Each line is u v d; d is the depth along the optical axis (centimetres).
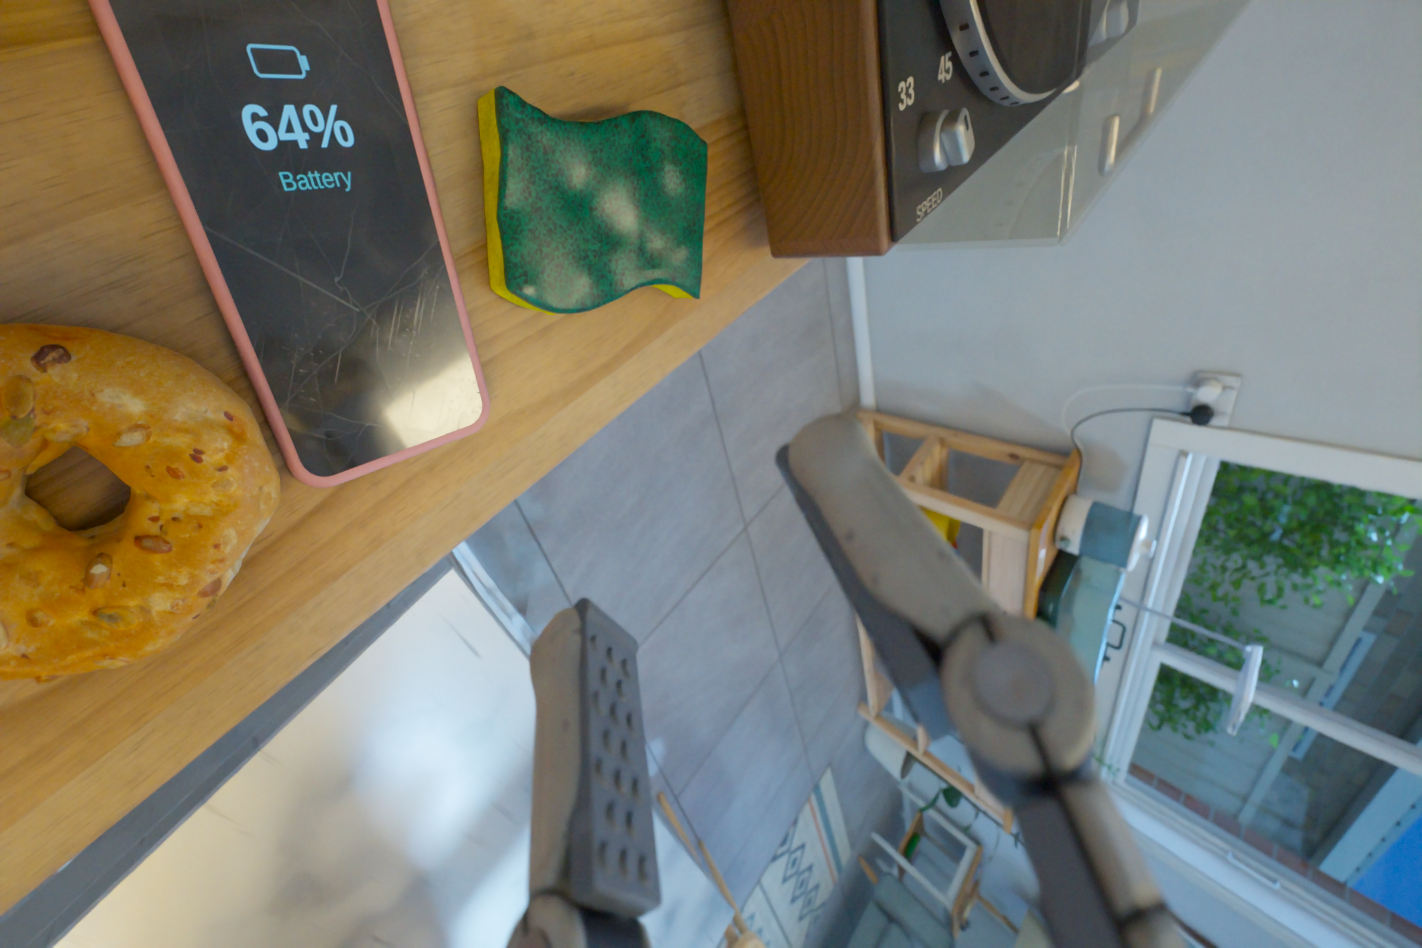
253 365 16.1
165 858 23.4
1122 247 114.7
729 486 154.1
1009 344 144.2
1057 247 124.1
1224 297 106.2
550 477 112.3
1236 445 115.7
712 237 29.0
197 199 14.5
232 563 15.7
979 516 140.7
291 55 15.2
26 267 13.4
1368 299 92.0
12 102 12.7
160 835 23.4
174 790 25.7
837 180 24.4
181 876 24.0
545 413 24.3
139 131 14.2
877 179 23.0
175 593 14.7
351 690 27.3
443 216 19.7
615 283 22.7
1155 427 126.1
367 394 18.3
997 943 322.6
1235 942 188.7
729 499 155.4
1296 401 105.6
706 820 185.0
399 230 17.9
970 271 142.5
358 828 29.1
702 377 136.9
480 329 21.5
